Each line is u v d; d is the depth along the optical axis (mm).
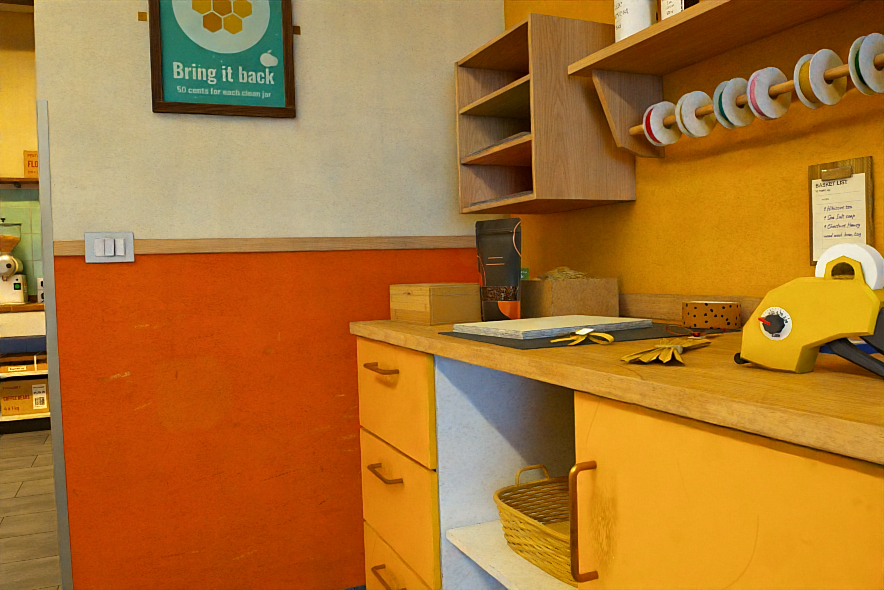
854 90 1198
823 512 612
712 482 734
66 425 1807
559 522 1475
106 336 1843
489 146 1859
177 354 1916
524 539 1288
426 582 1504
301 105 2040
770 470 664
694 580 763
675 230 1622
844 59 1212
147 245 1873
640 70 1580
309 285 2061
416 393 1510
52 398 1791
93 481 1835
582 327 1346
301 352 2055
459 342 1283
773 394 691
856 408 611
